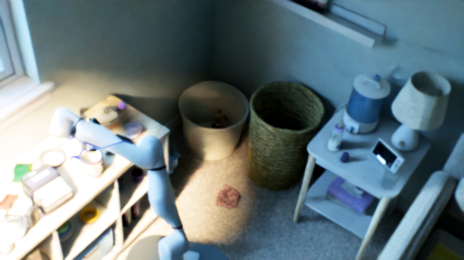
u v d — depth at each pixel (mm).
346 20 2667
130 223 2859
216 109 3445
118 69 2688
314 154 2600
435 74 2494
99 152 2319
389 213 3112
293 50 2987
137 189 2684
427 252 2457
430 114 2430
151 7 2669
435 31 2449
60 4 2179
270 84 3015
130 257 2463
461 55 2439
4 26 2119
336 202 2908
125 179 2720
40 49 2205
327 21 2622
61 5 2185
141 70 2854
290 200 3139
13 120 2253
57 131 1936
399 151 2659
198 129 3085
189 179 3182
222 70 3415
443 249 2420
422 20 2456
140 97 2968
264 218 3038
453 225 2655
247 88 3370
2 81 2242
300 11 2683
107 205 2579
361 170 2555
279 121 3210
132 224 2862
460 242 2508
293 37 2938
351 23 2653
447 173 2551
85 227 2514
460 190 2468
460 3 2317
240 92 3285
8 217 2040
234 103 3358
